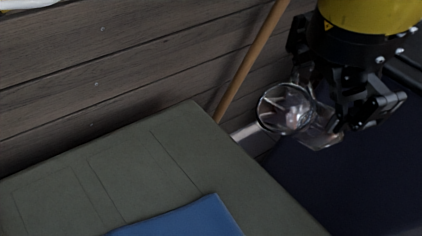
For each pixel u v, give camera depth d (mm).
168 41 617
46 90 543
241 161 584
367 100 307
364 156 804
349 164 845
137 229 488
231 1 628
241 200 532
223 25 674
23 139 607
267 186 553
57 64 513
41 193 530
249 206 525
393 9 249
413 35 743
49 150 679
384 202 800
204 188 545
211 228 494
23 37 444
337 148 858
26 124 580
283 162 1033
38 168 564
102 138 613
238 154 596
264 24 677
